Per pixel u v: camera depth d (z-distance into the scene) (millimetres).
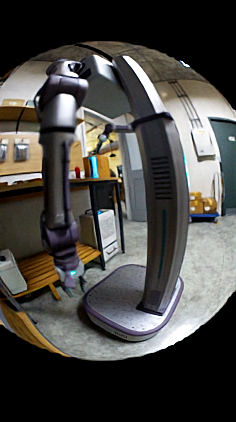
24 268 692
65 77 116
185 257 869
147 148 239
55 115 140
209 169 1520
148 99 208
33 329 198
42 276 629
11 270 415
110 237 1173
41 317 392
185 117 1544
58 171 184
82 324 394
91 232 1057
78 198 1391
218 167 1362
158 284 263
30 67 473
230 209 1298
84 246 1098
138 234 1696
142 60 819
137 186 2201
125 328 224
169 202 228
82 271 269
